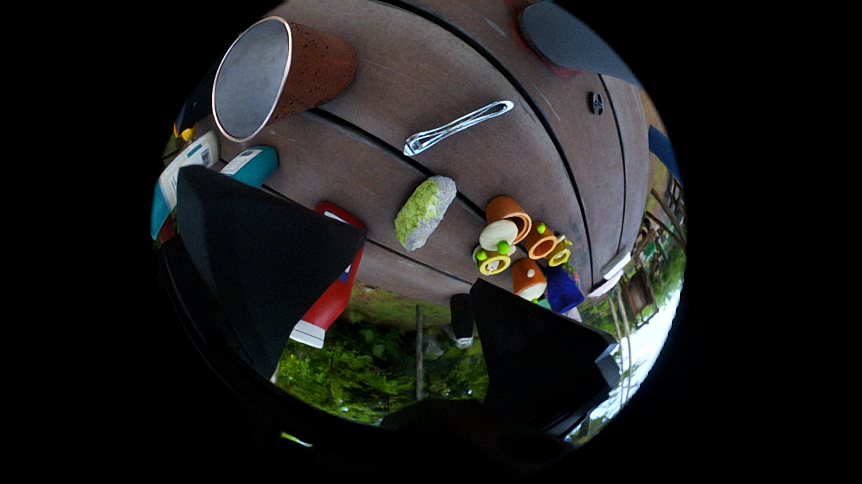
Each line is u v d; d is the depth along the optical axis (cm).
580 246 29.2
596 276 45.4
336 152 16.9
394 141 16.5
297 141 15.1
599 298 319.1
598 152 13.2
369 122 14.7
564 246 24.7
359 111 13.7
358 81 11.3
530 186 19.6
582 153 14.3
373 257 31.1
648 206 81.2
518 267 30.6
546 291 31.1
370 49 8.7
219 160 13.1
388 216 24.1
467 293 42.4
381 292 215.4
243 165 10.8
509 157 17.1
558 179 18.1
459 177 19.5
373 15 5.4
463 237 27.0
